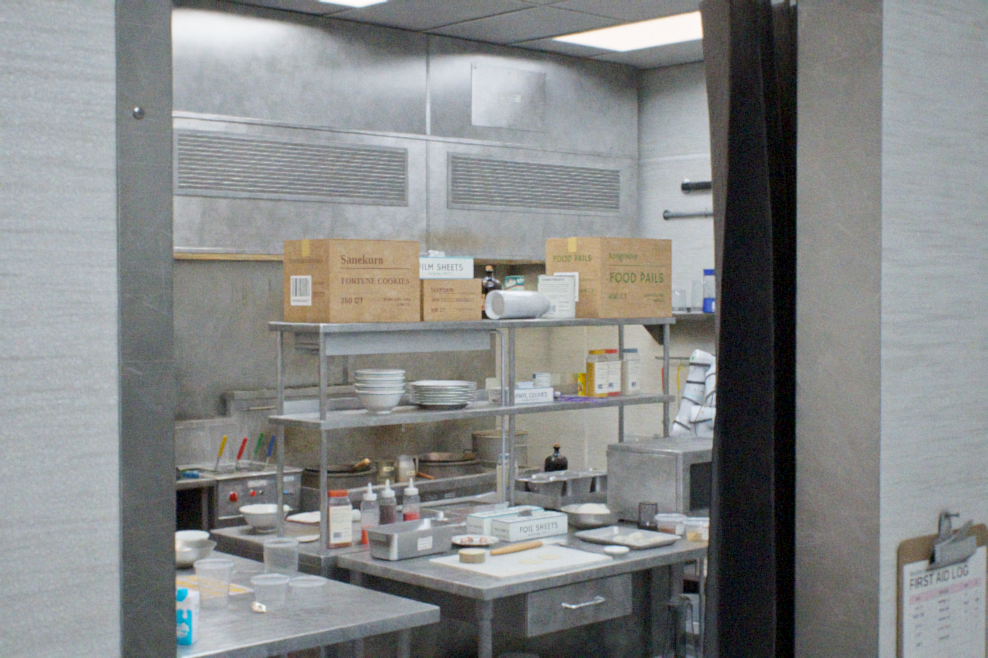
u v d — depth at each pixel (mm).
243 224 6667
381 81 7203
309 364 8451
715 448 1923
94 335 1073
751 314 1914
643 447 5609
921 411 1865
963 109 1923
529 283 9436
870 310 1800
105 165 1076
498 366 9490
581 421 9109
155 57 1099
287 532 5480
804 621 1882
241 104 6648
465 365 9286
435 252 7464
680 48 7905
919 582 1858
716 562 1934
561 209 8090
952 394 1917
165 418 1110
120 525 1088
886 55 1794
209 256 7764
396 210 7283
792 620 1942
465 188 7597
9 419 1029
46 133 1044
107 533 1083
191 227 6481
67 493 1060
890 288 1810
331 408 5408
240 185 6644
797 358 1882
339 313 5043
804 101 1867
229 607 4358
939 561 1860
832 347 1842
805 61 1865
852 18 1811
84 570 1070
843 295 1829
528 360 9457
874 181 1792
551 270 6132
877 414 1795
